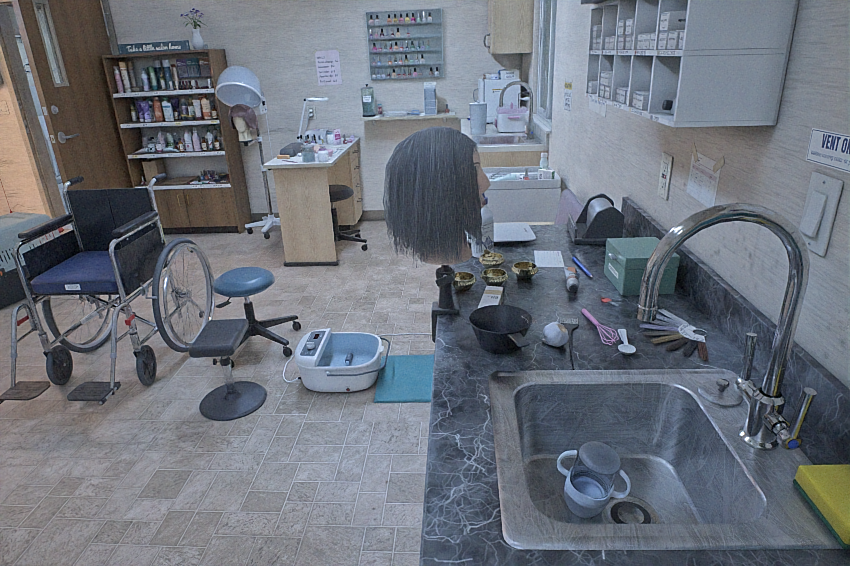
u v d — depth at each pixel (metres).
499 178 2.810
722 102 0.912
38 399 2.564
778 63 0.883
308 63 4.612
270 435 2.262
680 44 0.919
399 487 1.963
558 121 2.953
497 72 4.563
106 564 1.691
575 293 1.297
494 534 0.660
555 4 3.305
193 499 1.941
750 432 0.779
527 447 0.990
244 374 2.710
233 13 4.486
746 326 0.998
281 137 4.871
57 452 2.201
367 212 5.100
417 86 4.641
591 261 1.485
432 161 1.036
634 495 0.903
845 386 0.756
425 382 2.567
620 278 1.279
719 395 0.883
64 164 4.012
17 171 5.121
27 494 1.984
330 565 1.667
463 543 0.650
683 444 0.928
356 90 4.679
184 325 3.240
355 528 1.797
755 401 0.763
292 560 1.689
